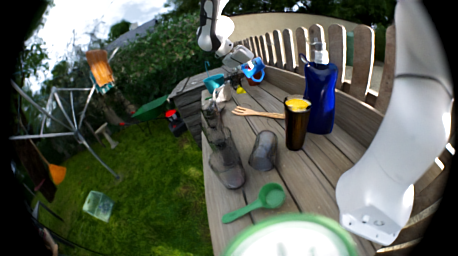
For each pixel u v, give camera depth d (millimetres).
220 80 822
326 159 260
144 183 1254
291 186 240
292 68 643
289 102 283
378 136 99
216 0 231
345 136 289
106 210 855
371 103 252
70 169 1917
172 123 2191
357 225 99
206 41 375
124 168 1560
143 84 2728
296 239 68
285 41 588
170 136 2041
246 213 217
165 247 609
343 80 347
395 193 51
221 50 512
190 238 682
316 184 220
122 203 998
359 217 103
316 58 233
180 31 2413
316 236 63
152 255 502
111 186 1220
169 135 2101
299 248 60
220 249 158
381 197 71
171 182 1243
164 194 1110
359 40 202
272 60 829
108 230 632
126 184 1252
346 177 172
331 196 182
